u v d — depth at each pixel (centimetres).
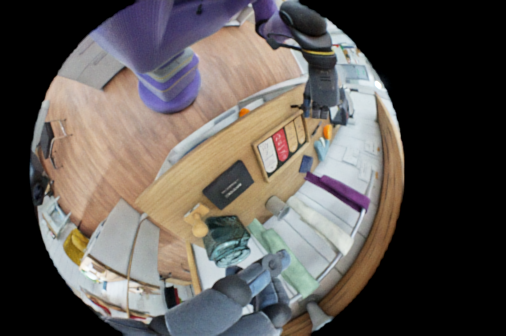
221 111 103.2
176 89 59.3
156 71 35.3
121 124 75.9
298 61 98.7
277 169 29.2
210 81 88.3
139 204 20.8
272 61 92.5
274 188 32.4
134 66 15.7
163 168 45.3
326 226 14.3
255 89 103.6
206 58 76.4
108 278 33.3
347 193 14.5
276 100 22.3
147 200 21.2
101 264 29.1
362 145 22.8
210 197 23.8
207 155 22.1
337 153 35.0
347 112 23.3
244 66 89.3
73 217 68.5
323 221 15.6
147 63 16.6
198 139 60.8
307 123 28.4
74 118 43.3
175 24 8.3
